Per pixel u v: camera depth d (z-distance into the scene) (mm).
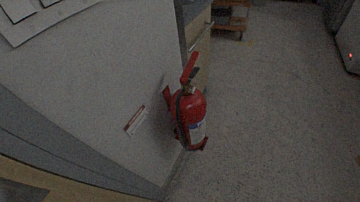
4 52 151
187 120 514
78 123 280
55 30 197
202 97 517
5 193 175
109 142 375
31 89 192
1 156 166
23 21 155
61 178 264
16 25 150
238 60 1888
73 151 274
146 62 412
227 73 1746
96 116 315
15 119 174
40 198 230
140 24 346
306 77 1562
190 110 490
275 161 1051
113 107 353
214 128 1295
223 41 2242
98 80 293
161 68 491
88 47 252
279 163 1038
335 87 1422
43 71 200
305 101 1359
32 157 206
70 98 251
